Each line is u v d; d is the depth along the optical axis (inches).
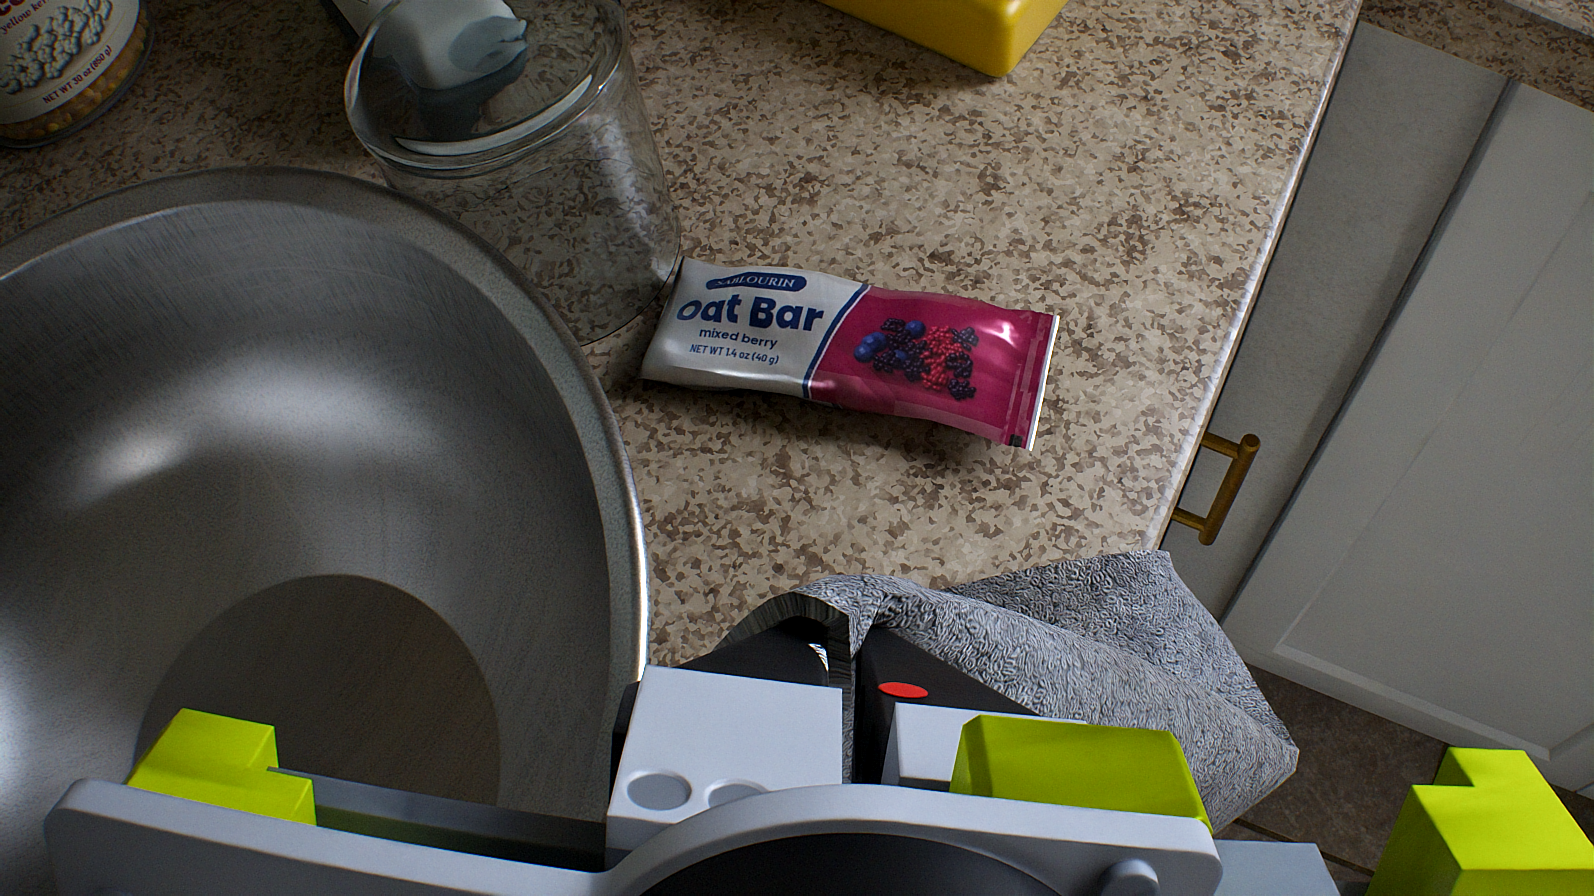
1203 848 4.39
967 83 17.46
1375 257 26.56
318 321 12.80
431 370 12.97
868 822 4.22
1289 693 49.71
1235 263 16.01
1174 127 17.10
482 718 12.97
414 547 13.61
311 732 12.82
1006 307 15.66
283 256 11.89
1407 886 5.17
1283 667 44.56
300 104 17.42
